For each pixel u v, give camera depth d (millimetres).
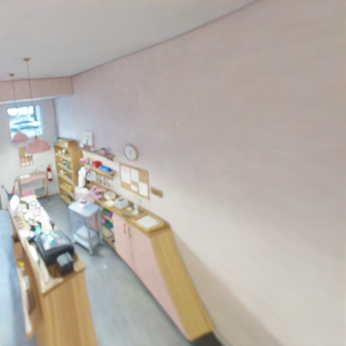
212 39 1940
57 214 4666
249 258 2145
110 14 1379
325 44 1669
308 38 1693
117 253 3250
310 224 1858
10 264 3285
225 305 2467
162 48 2341
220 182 2056
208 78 1970
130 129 3041
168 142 2432
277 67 1742
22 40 1717
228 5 1704
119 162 3359
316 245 1888
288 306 2135
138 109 2839
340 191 1746
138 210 2997
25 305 2085
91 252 3240
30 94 4187
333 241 1843
